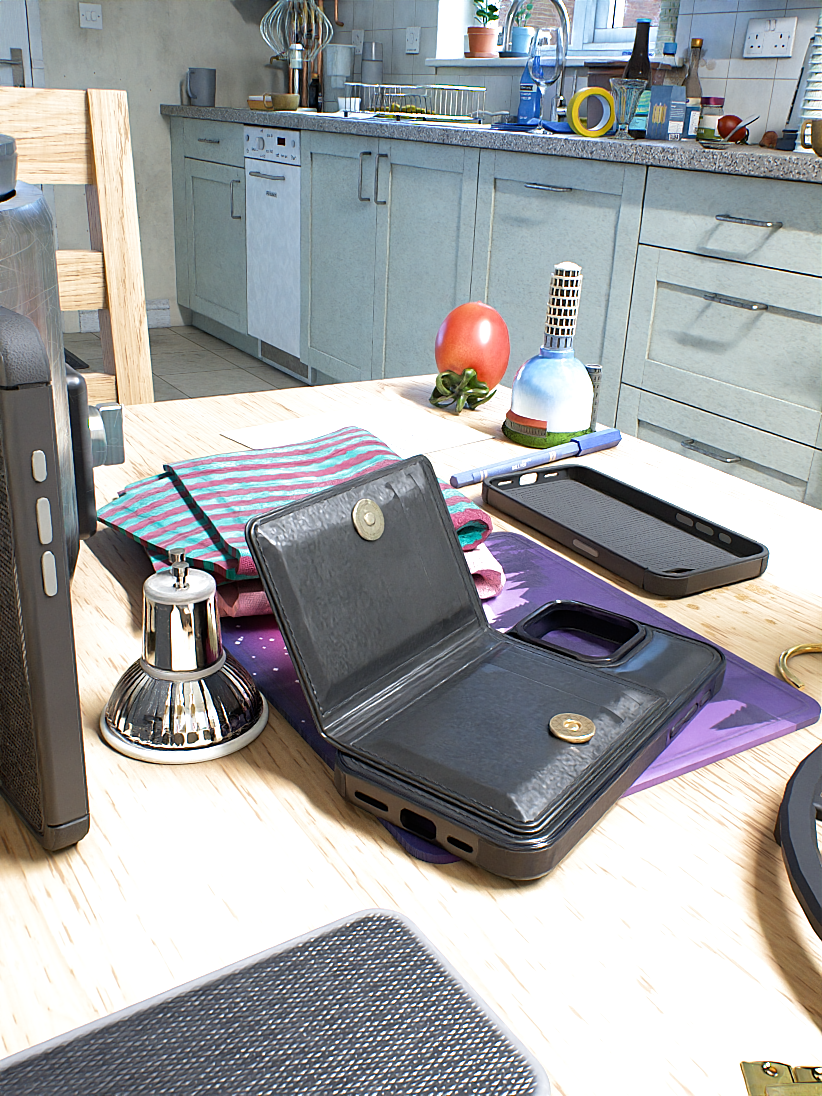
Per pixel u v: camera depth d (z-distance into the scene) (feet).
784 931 0.943
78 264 3.096
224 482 1.669
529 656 1.252
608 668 1.269
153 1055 0.748
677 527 1.834
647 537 1.782
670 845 1.046
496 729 1.100
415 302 9.932
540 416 2.233
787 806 1.017
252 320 13.077
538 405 2.227
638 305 7.463
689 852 1.038
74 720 0.929
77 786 0.954
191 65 14.131
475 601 1.324
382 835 1.039
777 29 8.240
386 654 1.167
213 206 13.547
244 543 1.402
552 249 8.167
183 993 0.801
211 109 12.714
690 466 2.190
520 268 8.535
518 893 0.971
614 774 1.068
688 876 1.005
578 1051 0.811
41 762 0.930
